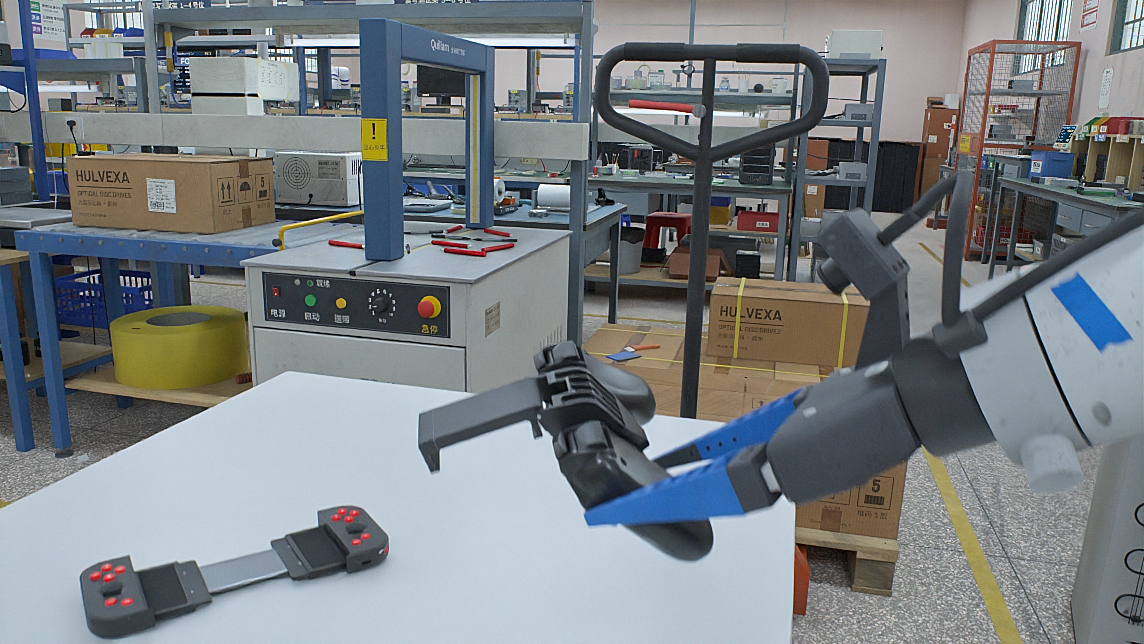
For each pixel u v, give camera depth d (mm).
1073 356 287
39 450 2675
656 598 672
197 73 3174
